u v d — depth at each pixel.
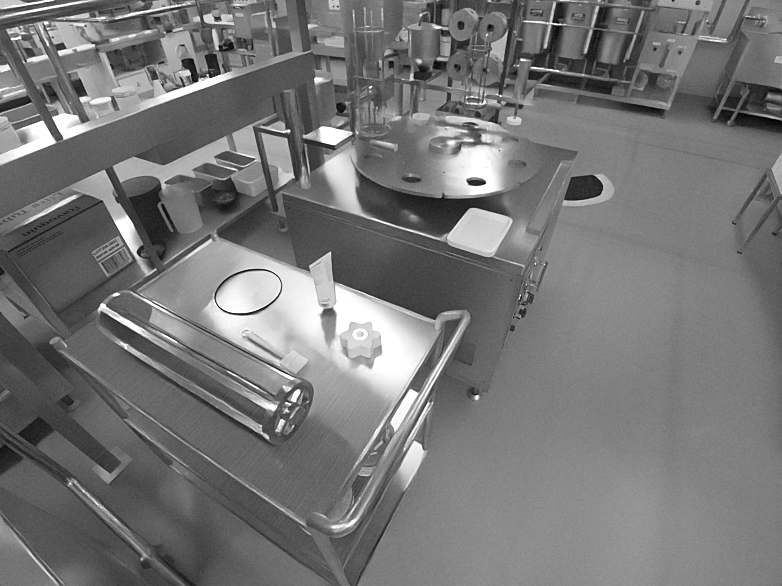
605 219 2.883
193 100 1.328
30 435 1.664
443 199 1.463
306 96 1.842
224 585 1.277
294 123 1.354
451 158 1.514
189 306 1.049
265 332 0.980
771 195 3.166
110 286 2.055
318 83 2.090
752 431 1.649
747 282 2.364
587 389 1.826
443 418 1.729
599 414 1.731
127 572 1.060
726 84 4.619
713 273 2.428
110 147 1.145
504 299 1.293
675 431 1.662
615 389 1.823
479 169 1.445
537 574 1.295
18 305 2.142
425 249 1.330
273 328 0.989
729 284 2.351
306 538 0.941
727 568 1.281
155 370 0.896
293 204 1.526
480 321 1.412
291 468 0.732
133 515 1.434
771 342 2.012
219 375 0.740
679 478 1.515
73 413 1.746
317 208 1.472
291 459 0.745
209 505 1.466
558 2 4.365
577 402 1.777
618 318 2.154
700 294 2.288
